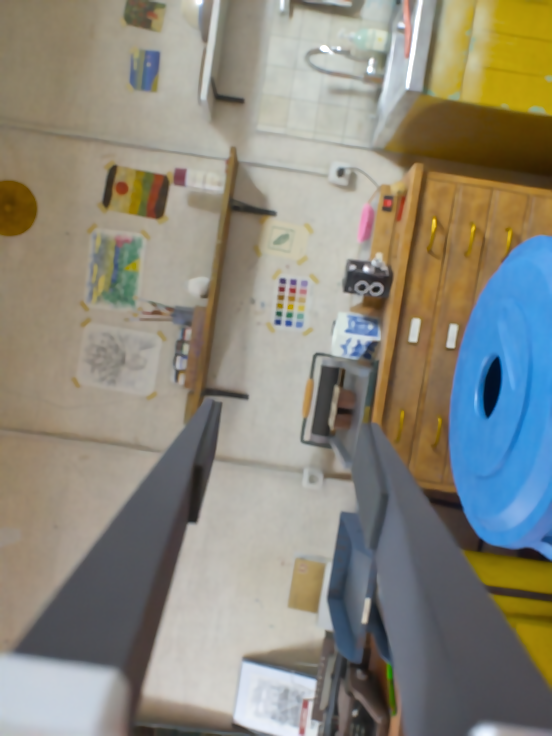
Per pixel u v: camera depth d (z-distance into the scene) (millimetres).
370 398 1857
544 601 1555
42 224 2382
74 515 2459
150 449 2443
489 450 1163
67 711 57
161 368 2422
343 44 2337
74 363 2419
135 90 2351
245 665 2494
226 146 2367
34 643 68
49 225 2383
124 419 2435
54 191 2374
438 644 79
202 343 2215
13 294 2399
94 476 2449
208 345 2289
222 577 2480
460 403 1365
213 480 2453
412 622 91
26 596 2479
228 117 2360
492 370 1493
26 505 2455
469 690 71
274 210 2385
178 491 103
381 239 1955
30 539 2464
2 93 2348
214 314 2345
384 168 2377
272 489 2457
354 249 2397
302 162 2373
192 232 2388
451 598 86
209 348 2352
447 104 1836
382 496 117
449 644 77
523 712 69
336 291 2407
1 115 2354
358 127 2358
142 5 2327
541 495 1011
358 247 2396
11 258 2390
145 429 2438
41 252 2389
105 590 77
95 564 82
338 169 2351
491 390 1497
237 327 2414
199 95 2197
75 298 2402
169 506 98
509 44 1788
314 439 2287
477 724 66
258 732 2494
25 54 2339
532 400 1039
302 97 2349
